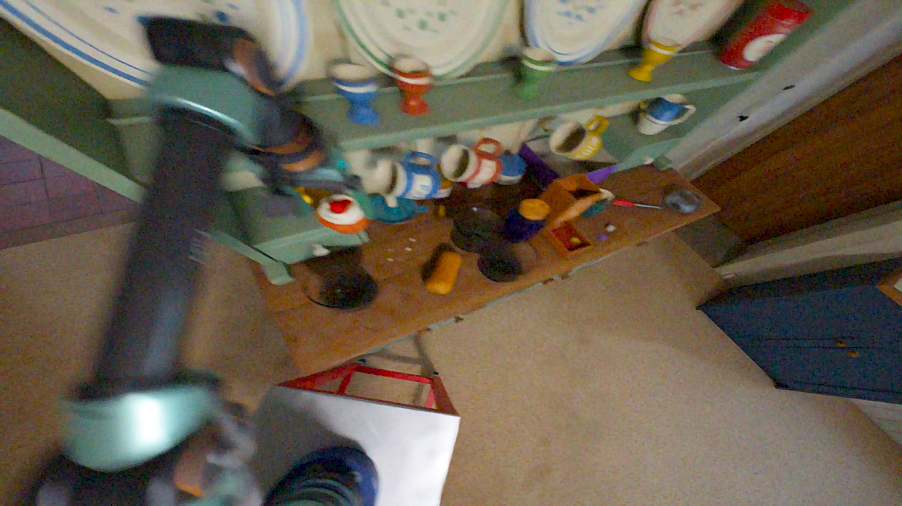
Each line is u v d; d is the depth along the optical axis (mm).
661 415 1379
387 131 359
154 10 259
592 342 1500
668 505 1211
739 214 1947
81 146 239
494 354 1396
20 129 204
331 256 608
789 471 1346
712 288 1781
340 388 1061
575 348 1471
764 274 1629
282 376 1222
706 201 868
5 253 1286
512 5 397
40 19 231
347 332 542
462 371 1338
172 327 134
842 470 1384
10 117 196
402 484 492
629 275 1734
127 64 274
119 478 121
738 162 1804
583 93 465
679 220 813
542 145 786
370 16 324
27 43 251
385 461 503
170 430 131
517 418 1280
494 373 1355
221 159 152
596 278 1689
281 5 282
